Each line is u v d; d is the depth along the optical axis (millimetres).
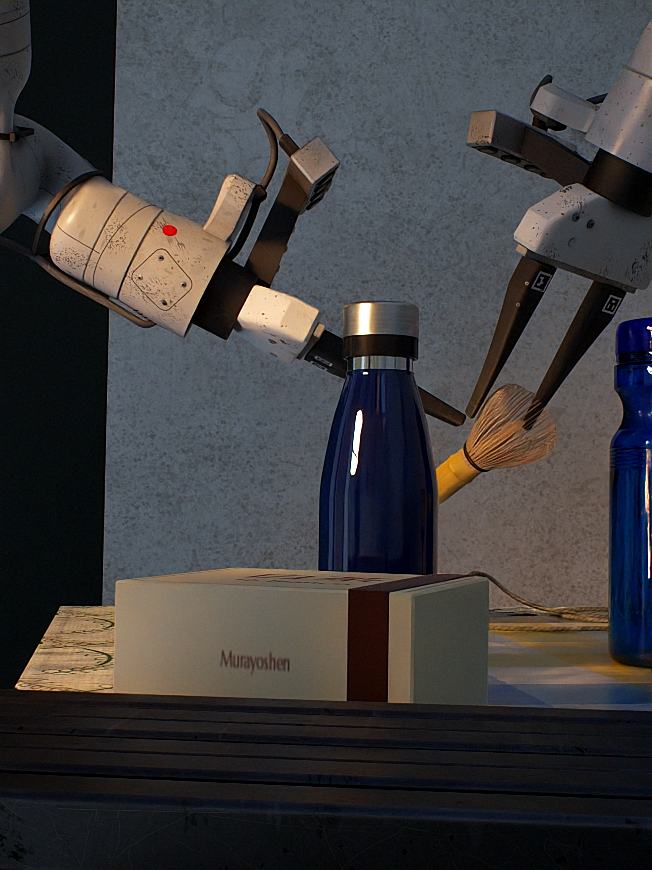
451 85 1989
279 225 884
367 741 297
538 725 318
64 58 1904
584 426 1996
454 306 1974
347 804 234
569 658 770
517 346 1986
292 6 1957
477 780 255
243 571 582
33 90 1895
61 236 850
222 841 234
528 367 1987
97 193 854
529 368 1987
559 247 832
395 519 675
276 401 1926
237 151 1935
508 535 1970
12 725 307
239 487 1912
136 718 320
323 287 1945
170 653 500
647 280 893
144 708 343
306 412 1932
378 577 554
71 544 1874
